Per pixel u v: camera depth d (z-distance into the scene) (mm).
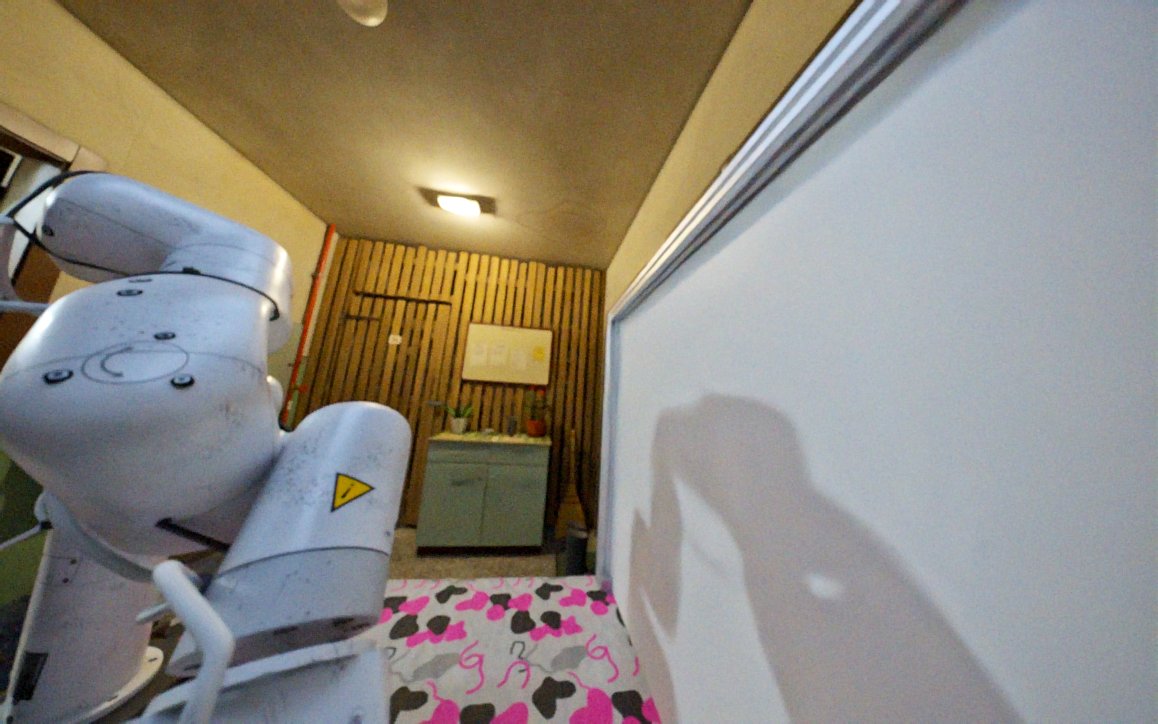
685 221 360
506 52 1058
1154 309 84
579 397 2573
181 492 121
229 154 1542
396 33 1010
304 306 2168
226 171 1538
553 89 1184
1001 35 120
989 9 124
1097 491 91
